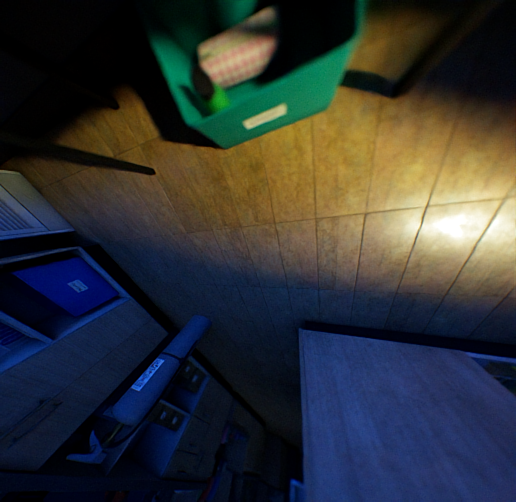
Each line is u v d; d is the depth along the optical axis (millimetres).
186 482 1286
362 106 330
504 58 257
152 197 626
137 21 306
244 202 531
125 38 331
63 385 723
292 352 1095
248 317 975
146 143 504
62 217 880
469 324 571
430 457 340
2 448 568
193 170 514
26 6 268
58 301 775
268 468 3725
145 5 245
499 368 499
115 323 945
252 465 2515
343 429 400
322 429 405
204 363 1759
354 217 463
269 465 3766
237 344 1278
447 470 322
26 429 619
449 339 623
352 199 437
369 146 364
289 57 316
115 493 958
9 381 596
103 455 545
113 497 944
